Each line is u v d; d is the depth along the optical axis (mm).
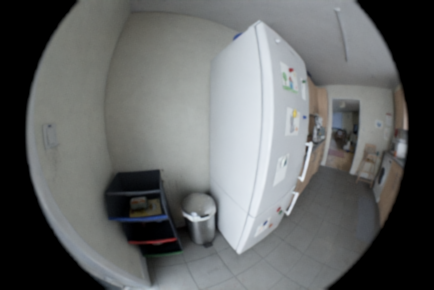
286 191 649
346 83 1248
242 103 561
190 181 966
